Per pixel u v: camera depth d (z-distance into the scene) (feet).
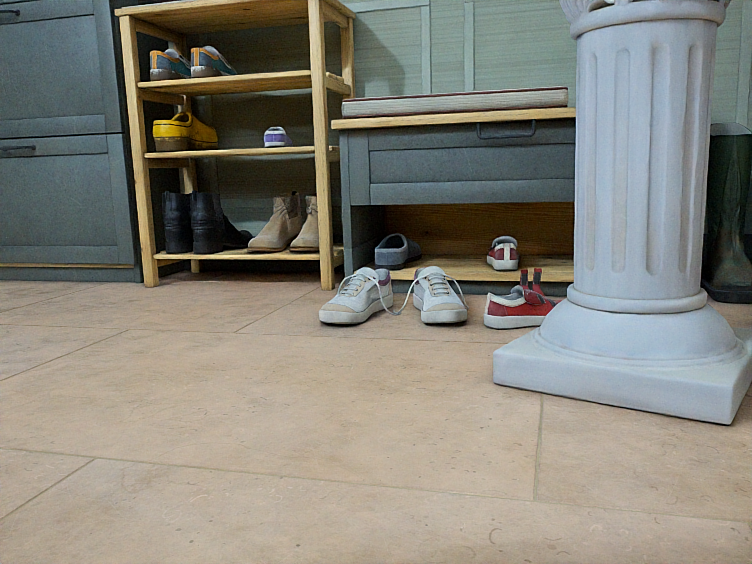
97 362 4.071
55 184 6.930
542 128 5.283
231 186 7.458
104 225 6.863
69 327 5.034
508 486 2.349
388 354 4.034
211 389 3.497
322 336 4.521
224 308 5.538
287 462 2.599
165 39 6.888
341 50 6.657
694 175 3.085
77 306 5.829
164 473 2.540
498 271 5.680
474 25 6.473
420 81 6.705
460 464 2.532
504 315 4.518
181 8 6.027
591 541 1.995
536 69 6.396
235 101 7.265
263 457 2.651
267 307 5.520
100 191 6.803
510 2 6.351
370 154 5.708
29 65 6.758
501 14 6.391
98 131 6.662
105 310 5.618
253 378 3.658
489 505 2.223
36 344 4.557
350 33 6.608
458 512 2.185
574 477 2.399
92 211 6.871
